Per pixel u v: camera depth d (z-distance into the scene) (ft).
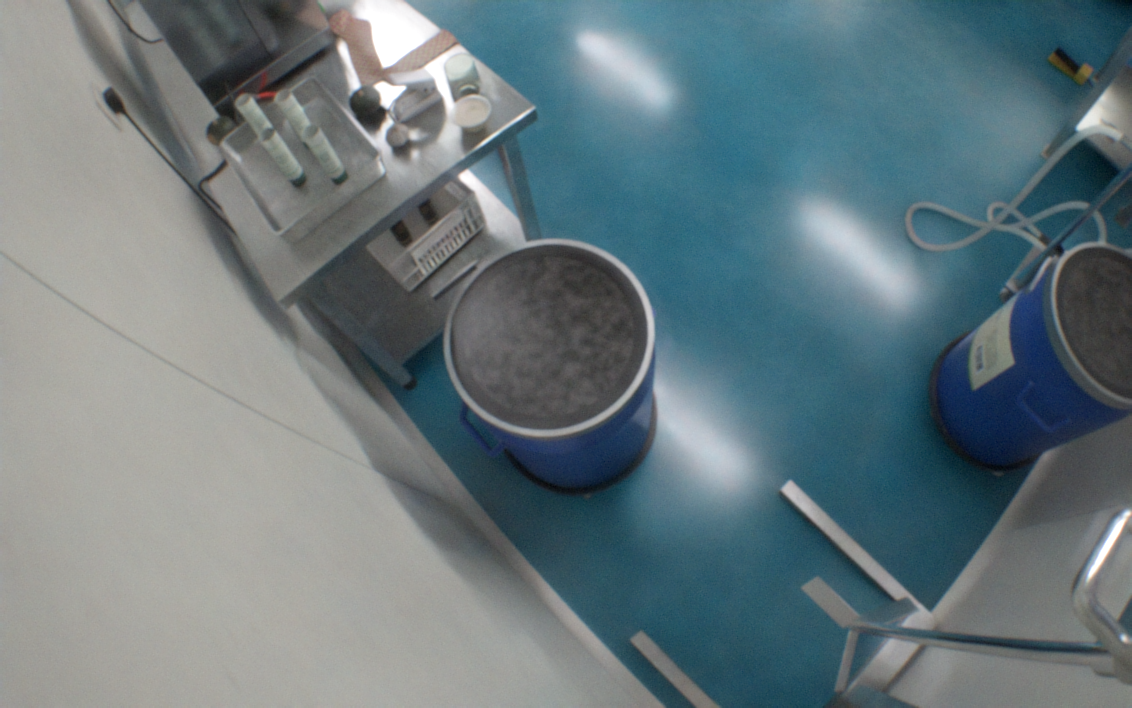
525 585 4.900
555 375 3.550
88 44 3.177
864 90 7.456
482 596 3.317
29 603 0.567
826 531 5.115
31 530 0.677
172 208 3.094
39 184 1.453
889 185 6.816
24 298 1.061
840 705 4.464
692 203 6.709
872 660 4.617
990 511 5.240
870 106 7.337
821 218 6.623
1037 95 7.527
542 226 6.604
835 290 6.251
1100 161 7.050
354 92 4.045
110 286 1.628
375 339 5.026
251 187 3.838
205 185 4.733
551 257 3.873
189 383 1.791
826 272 6.340
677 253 6.447
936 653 4.388
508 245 5.828
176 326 2.015
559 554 5.192
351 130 4.053
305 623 1.363
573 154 7.011
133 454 1.172
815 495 5.379
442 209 5.961
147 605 0.853
